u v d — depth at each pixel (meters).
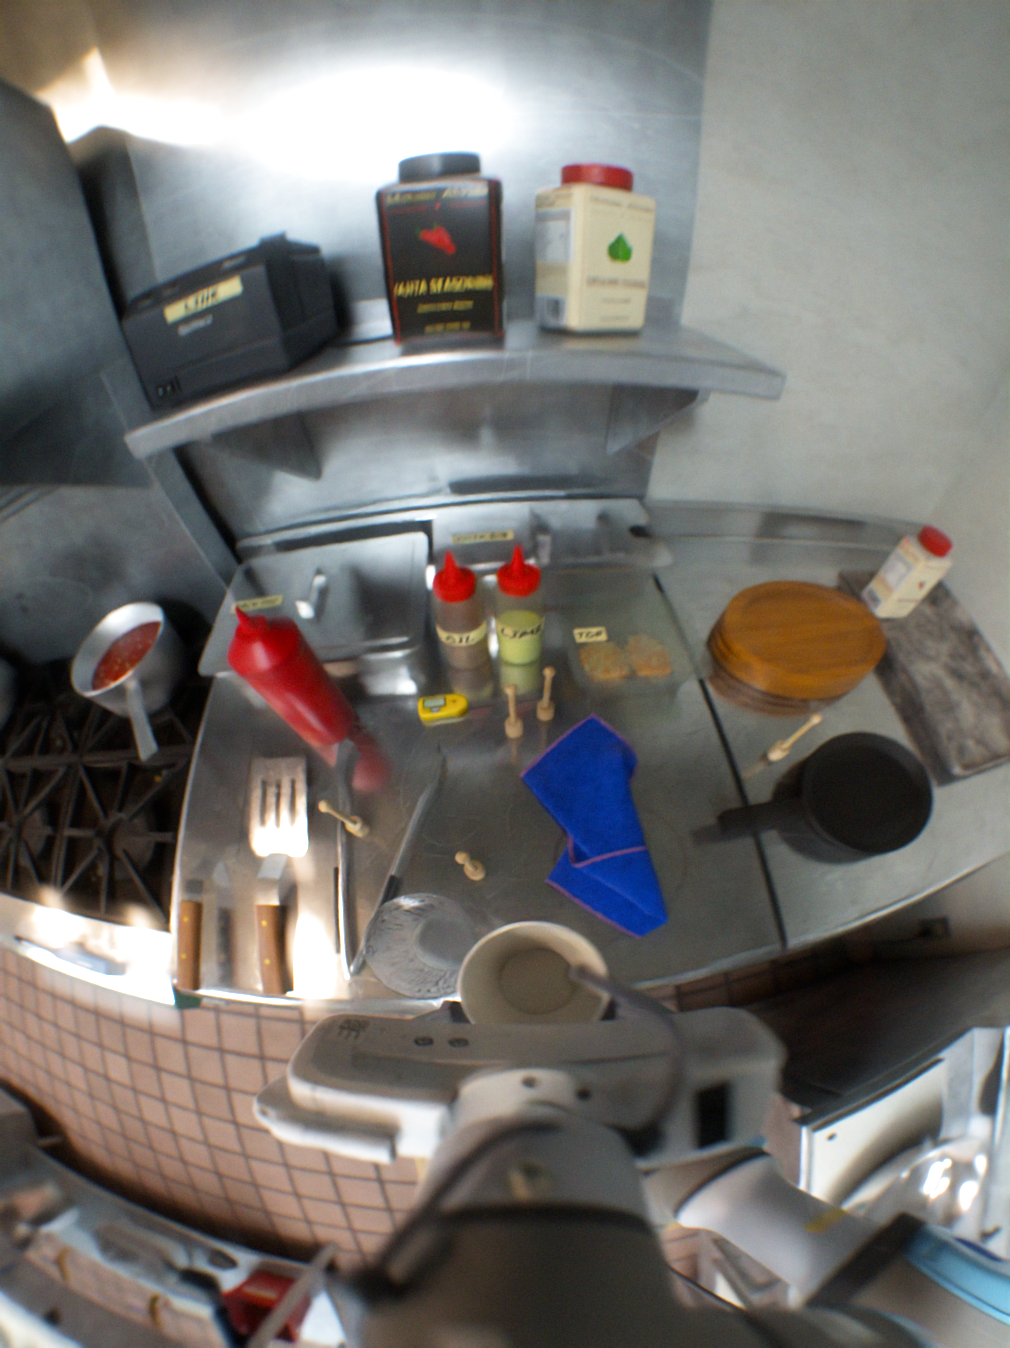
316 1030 0.149
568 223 0.197
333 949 0.402
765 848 0.460
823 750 0.492
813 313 0.378
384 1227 0.557
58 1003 0.847
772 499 0.723
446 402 0.525
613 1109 0.107
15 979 0.833
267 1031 0.978
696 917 0.421
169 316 0.178
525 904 0.435
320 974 0.386
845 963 1.069
